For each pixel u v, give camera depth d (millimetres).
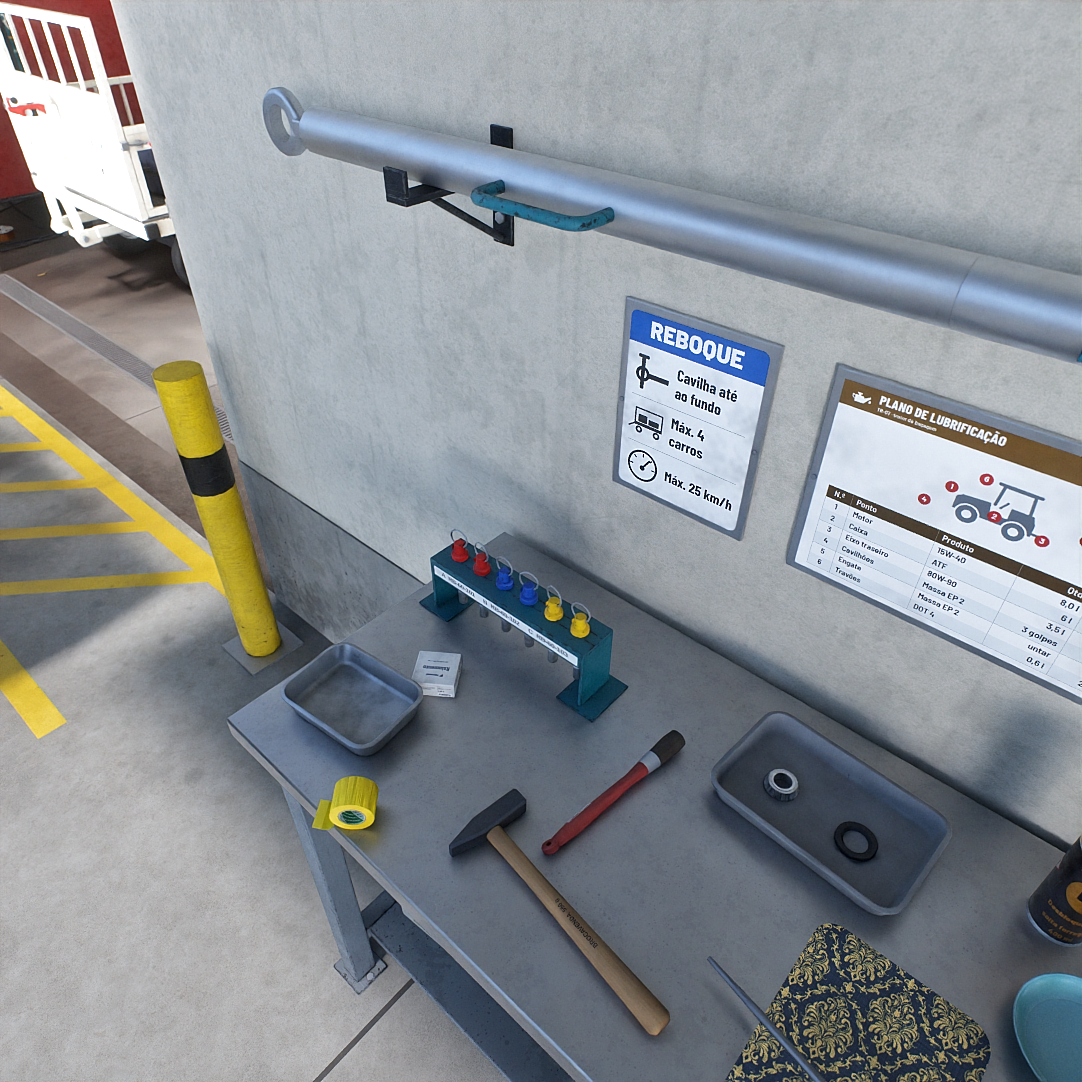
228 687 2330
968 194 746
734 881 964
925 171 761
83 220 4601
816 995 862
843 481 972
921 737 1090
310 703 1173
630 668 1233
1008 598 900
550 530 1440
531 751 1112
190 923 1791
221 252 1777
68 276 4895
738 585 1187
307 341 1707
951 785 1094
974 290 636
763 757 1100
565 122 1007
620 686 1200
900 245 674
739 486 1086
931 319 674
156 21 1517
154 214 4081
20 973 1706
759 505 1089
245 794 2050
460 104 1109
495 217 1148
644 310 1053
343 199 1389
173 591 2655
